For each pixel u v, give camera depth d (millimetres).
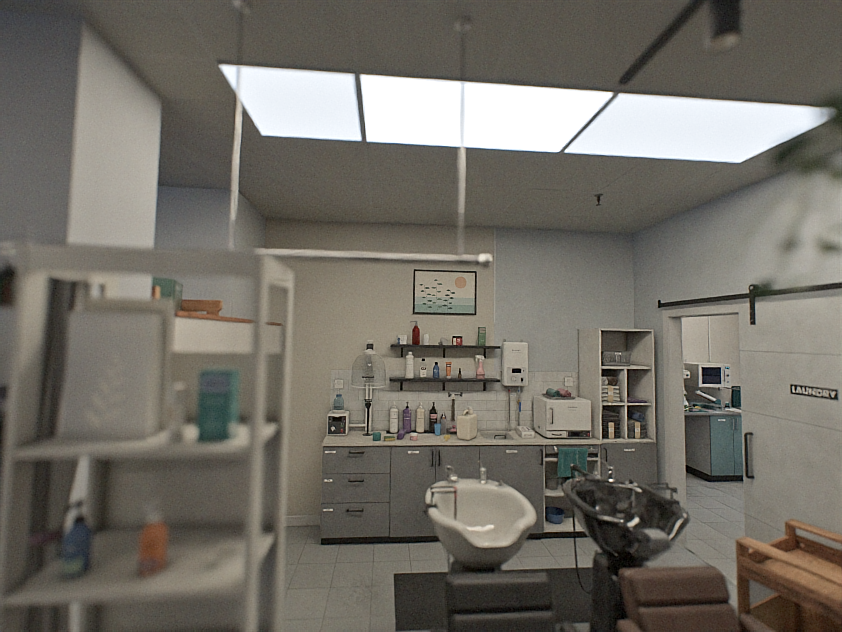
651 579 1690
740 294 2802
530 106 1879
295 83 1736
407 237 3912
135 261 1014
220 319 2314
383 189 3007
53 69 1373
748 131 2070
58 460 1185
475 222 3831
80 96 1387
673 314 3497
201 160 2552
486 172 2663
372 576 2915
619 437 3680
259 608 1310
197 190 3033
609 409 3861
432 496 1963
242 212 3191
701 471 5091
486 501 2245
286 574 2919
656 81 1696
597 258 4067
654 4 1307
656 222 3728
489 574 1695
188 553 1147
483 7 1330
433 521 1902
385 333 3841
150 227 1812
